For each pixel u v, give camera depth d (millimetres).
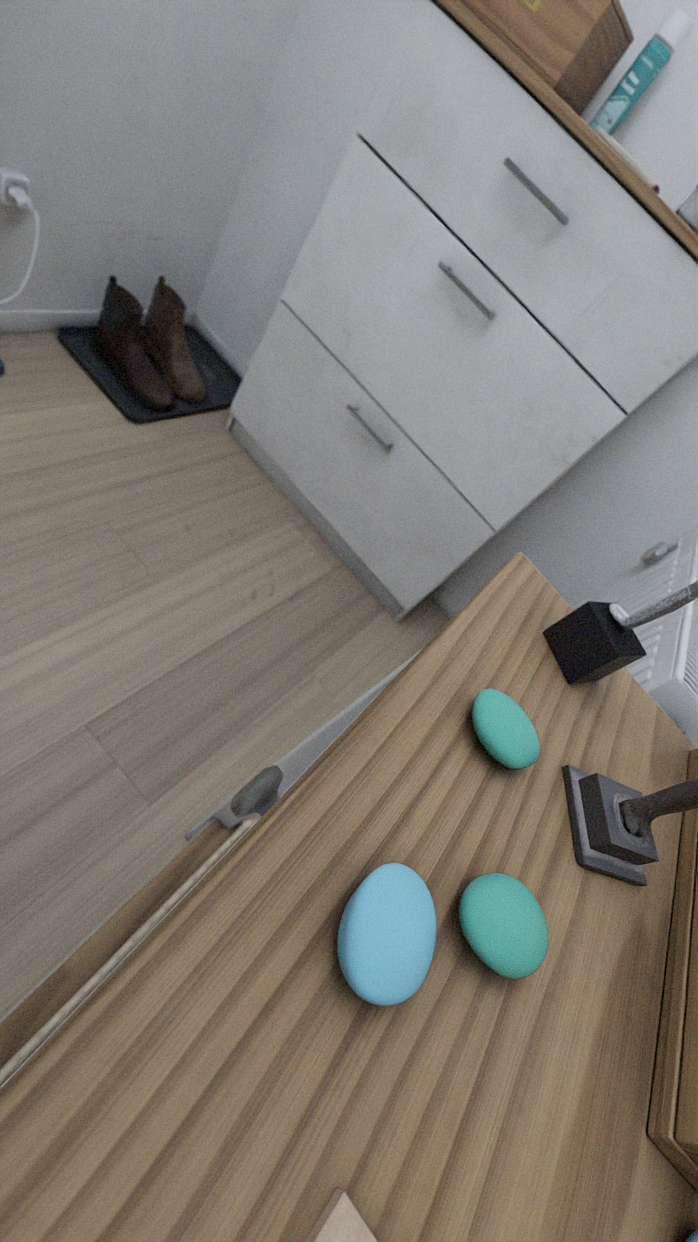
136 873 859
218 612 1223
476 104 899
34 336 1366
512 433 1109
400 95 954
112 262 1386
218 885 165
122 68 1052
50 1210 111
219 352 1745
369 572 1527
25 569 1027
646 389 943
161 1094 132
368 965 160
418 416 1209
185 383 1515
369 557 1466
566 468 1079
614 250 882
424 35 895
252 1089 142
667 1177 194
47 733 897
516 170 881
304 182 1362
